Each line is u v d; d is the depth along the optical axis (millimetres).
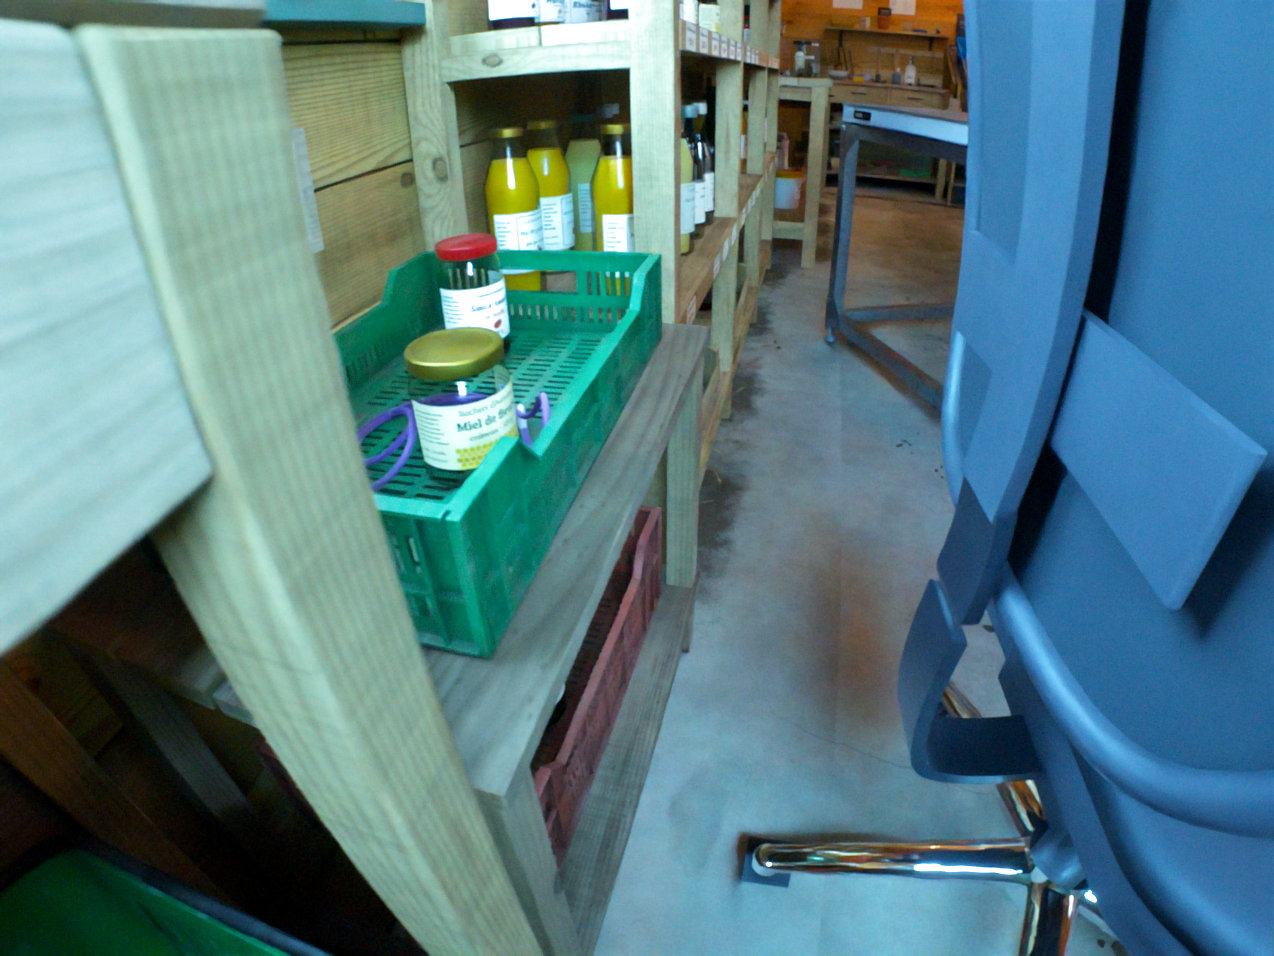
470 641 386
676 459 905
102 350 82
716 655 1101
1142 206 236
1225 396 205
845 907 727
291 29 571
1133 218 244
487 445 501
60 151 71
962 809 827
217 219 98
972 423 472
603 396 569
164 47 80
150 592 433
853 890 746
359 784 170
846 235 2001
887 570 1262
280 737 168
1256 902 249
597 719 749
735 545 1342
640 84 734
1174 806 217
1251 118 174
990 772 476
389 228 837
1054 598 328
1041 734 428
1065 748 370
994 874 614
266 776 697
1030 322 305
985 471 356
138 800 513
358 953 677
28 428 72
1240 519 202
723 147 1406
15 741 369
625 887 768
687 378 709
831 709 996
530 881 393
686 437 882
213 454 108
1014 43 330
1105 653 280
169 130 84
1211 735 213
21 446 72
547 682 375
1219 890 255
